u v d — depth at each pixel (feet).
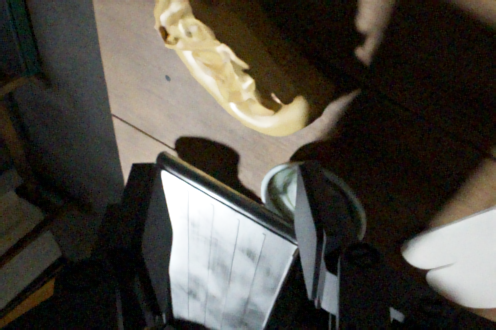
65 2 4.804
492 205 0.900
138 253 0.310
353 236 0.377
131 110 1.189
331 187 1.030
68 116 6.527
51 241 11.015
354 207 1.031
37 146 7.706
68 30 5.127
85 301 0.267
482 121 0.774
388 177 0.967
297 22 0.788
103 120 6.202
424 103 0.797
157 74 1.042
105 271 0.297
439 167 0.888
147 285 0.335
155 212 0.365
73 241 10.568
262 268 0.764
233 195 0.665
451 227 0.973
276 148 1.054
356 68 0.805
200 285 0.941
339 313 0.285
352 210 1.050
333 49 0.796
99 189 7.871
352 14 0.733
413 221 1.035
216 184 0.667
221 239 0.750
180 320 1.182
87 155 7.148
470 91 0.744
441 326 0.309
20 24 5.110
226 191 0.666
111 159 6.906
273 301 0.792
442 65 0.731
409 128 0.851
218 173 1.230
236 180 1.218
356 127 0.904
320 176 0.401
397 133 0.871
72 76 5.758
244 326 1.008
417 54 0.736
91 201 8.402
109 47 1.044
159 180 0.392
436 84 0.761
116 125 1.273
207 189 0.666
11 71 6.027
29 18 5.262
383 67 0.780
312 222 0.357
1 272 9.775
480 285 1.074
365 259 0.332
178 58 0.975
